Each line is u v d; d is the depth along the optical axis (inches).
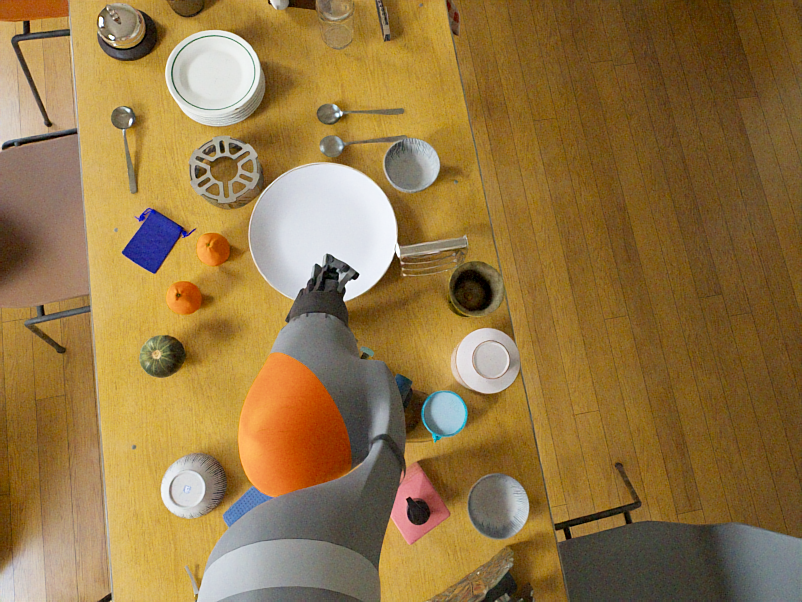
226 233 38.90
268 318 38.00
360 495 16.86
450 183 40.75
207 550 35.02
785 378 69.22
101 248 38.10
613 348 68.42
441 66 42.47
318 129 40.82
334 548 14.97
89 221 38.39
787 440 67.76
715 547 46.13
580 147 73.19
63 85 69.88
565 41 76.01
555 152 72.81
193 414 36.49
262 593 13.56
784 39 78.50
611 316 69.17
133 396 36.44
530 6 76.66
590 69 75.47
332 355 21.41
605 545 47.39
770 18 79.00
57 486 61.18
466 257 39.78
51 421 62.39
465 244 34.90
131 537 34.86
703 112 75.43
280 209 39.06
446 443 37.25
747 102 76.19
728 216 72.80
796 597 39.81
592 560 47.07
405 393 29.65
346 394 20.14
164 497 34.13
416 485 31.79
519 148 72.56
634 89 75.36
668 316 69.68
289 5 42.30
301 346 22.04
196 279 38.15
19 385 62.87
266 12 42.31
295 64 41.67
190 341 37.35
